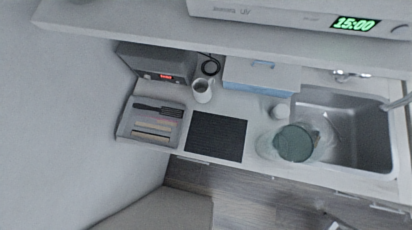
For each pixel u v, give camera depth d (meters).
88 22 0.293
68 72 0.422
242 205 1.347
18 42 0.315
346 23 0.227
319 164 0.572
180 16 0.285
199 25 0.277
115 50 0.571
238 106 0.650
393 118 0.602
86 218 0.586
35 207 0.404
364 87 0.642
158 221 0.772
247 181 1.396
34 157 0.380
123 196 0.812
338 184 0.553
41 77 0.364
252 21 0.256
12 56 0.310
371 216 1.275
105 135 0.602
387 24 0.217
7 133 0.324
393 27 0.219
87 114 0.505
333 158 0.722
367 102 0.663
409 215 1.263
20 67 0.325
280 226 1.291
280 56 0.256
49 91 0.385
